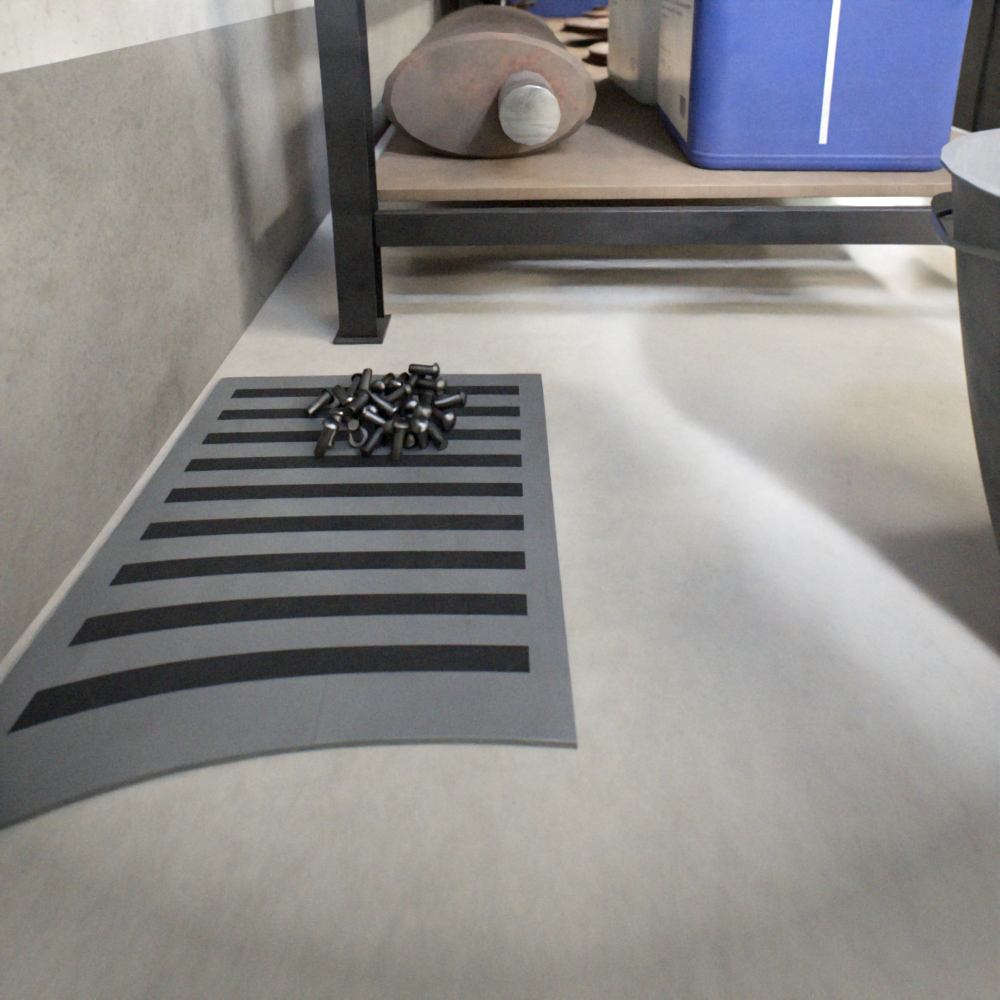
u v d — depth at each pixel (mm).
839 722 370
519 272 826
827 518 471
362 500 485
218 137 654
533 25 956
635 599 414
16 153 395
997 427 387
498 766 345
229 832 339
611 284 791
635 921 314
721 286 783
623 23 1146
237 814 342
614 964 308
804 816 341
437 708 362
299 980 310
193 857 336
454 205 1059
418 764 347
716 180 693
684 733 358
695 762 350
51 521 434
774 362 638
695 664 383
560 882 320
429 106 767
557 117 675
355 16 613
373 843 329
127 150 502
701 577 428
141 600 427
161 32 553
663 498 484
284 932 317
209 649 397
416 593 416
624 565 435
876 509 481
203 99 624
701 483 497
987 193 346
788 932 319
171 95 567
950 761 367
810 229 659
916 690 387
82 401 453
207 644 399
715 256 860
